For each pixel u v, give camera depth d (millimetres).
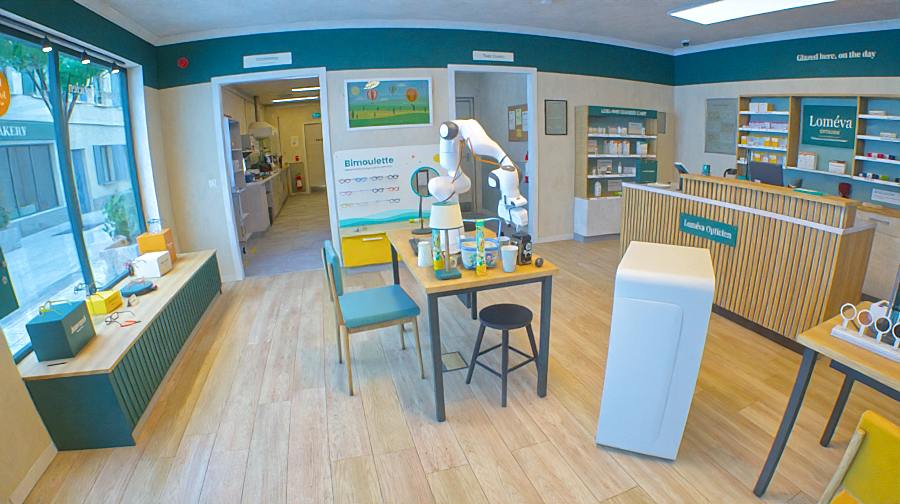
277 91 8311
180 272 3004
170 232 3316
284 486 1558
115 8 2298
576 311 3265
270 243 5858
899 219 2554
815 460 1448
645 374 1556
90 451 1575
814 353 1126
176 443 1742
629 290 1507
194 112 3627
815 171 3433
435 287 1774
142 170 3272
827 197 2029
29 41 1609
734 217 2720
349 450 1807
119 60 2652
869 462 639
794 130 3666
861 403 1737
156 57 3325
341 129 4196
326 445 1833
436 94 4418
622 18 3918
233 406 2090
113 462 1537
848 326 1173
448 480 1631
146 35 2990
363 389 2306
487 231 2735
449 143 2230
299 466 1684
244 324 3152
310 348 2779
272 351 2726
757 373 2193
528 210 5777
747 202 2590
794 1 2578
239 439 1828
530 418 2022
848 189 3179
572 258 4652
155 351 2125
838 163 3233
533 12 3875
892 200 2841
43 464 1380
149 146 3254
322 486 1576
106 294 2235
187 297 2815
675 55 5250
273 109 10666
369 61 4085
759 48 3958
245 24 3454
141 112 3127
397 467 1707
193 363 2520
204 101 3633
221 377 2373
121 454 1600
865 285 2923
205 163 3807
